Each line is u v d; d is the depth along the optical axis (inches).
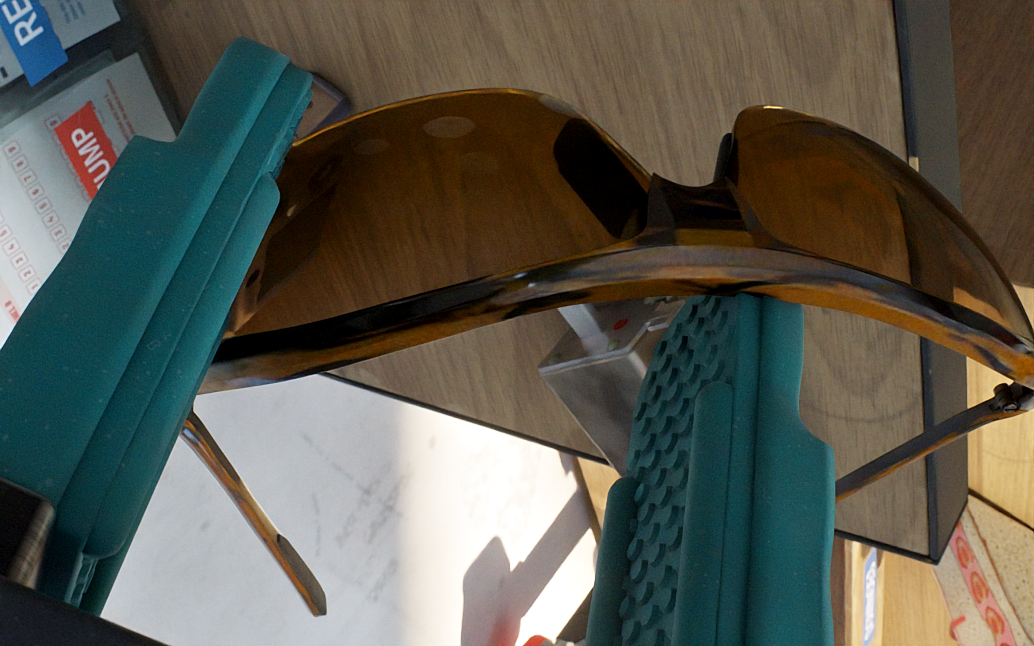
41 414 3.96
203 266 4.67
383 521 28.64
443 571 30.96
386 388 20.51
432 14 13.93
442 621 31.36
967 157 25.18
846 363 13.73
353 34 14.97
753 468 5.24
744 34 11.58
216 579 24.66
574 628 33.27
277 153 5.29
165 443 4.23
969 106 26.59
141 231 4.61
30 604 3.20
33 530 3.67
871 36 10.75
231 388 5.89
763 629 4.68
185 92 18.11
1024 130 25.37
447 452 30.10
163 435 4.22
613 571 5.74
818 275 5.93
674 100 12.67
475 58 14.00
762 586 4.81
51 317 4.21
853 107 11.39
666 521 5.52
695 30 11.90
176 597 23.86
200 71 17.50
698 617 4.67
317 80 15.78
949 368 13.58
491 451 31.59
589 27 12.68
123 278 4.45
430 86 14.79
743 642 4.65
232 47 5.54
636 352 14.09
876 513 15.15
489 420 19.22
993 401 7.71
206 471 23.90
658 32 12.19
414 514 29.53
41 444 3.89
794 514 5.13
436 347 18.70
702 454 5.26
